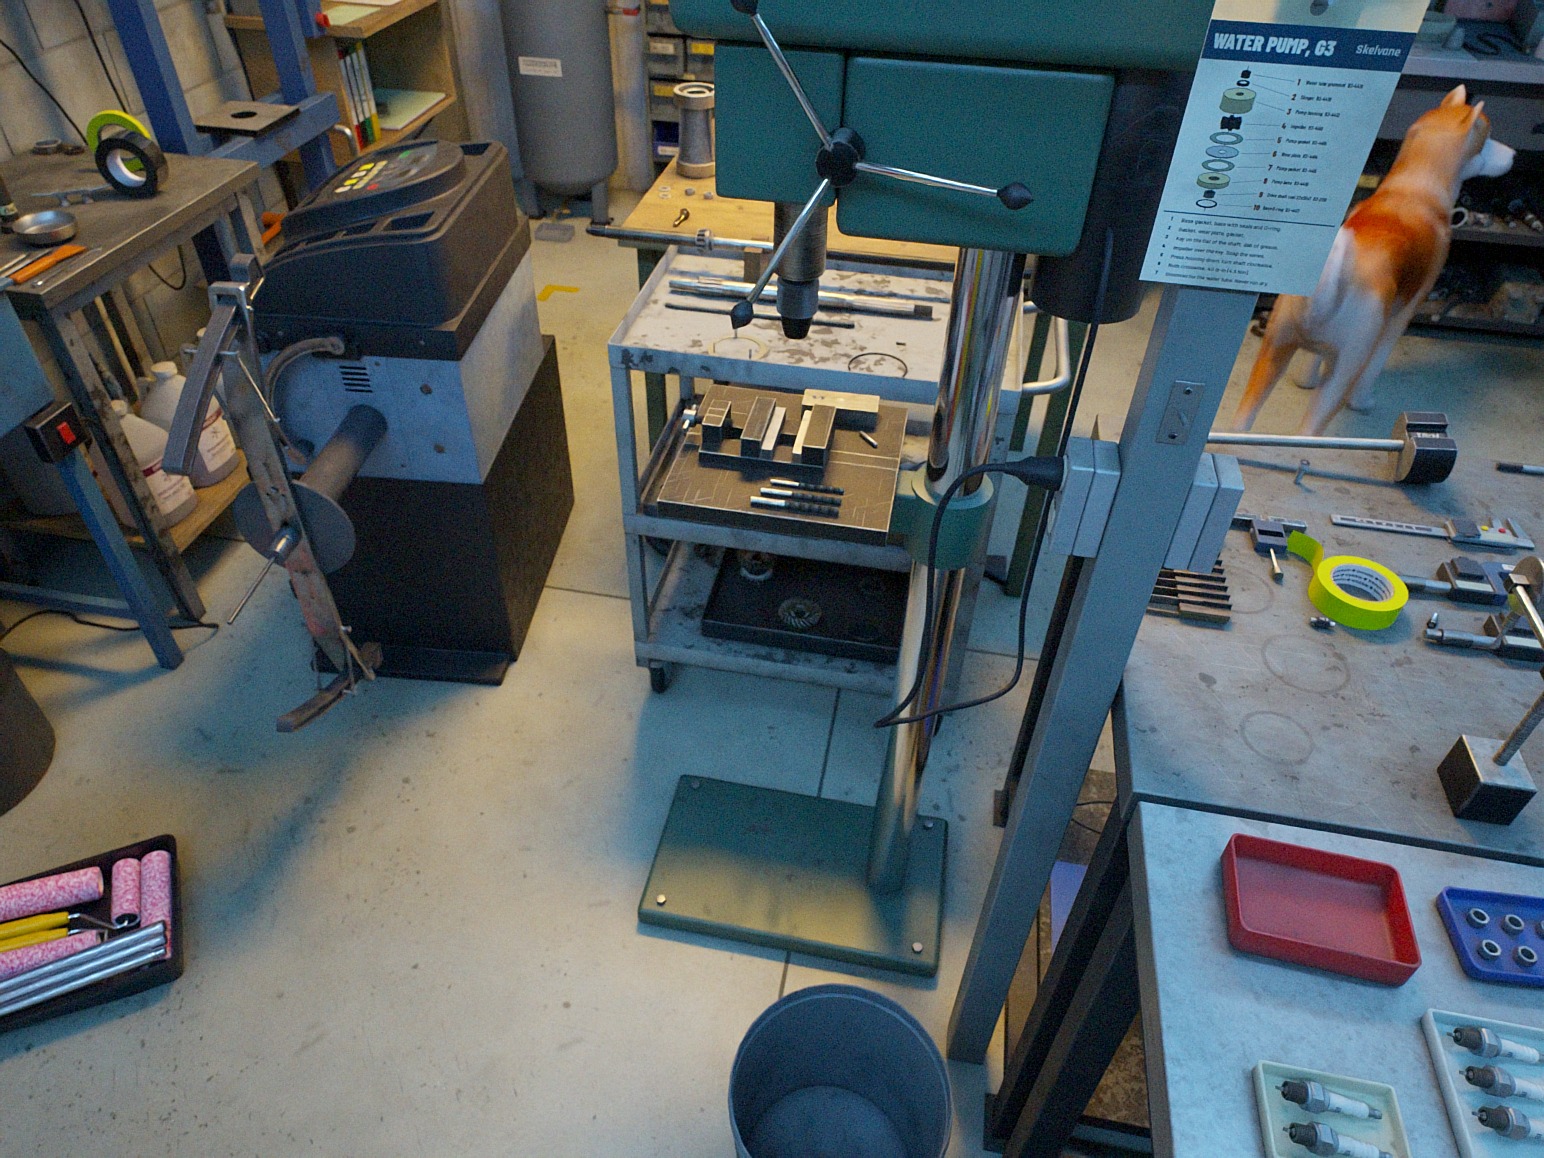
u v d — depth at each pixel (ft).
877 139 3.211
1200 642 3.757
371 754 7.010
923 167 3.238
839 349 5.706
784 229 3.622
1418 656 3.724
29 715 6.689
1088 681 3.556
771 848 6.333
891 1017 4.811
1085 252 3.368
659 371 5.529
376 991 5.746
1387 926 2.884
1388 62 2.196
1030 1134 4.362
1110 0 2.781
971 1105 5.345
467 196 6.113
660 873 6.184
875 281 6.372
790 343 5.747
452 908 6.143
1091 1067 3.893
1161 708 3.508
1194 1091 2.545
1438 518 4.359
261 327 5.984
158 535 7.396
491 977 5.821
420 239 5.646
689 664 7.714
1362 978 2.765
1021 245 3.338
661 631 7.175
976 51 2.940
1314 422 8.823
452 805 6.705
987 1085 5.424
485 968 5.861
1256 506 4.398
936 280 6.400
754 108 3.222
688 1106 5.314
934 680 4.897
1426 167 9.207
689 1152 5.147
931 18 2.892
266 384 6.121
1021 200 2.954
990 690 7.574
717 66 3.166
